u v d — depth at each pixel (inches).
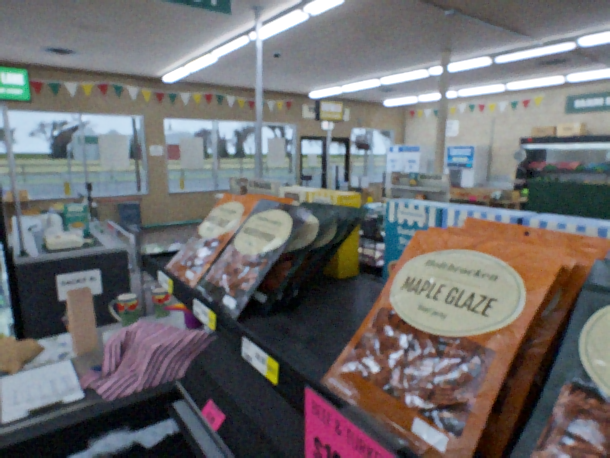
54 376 54.96
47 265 120.53
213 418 42.29
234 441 38.94
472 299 17.62
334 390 19.65
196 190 376.34
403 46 232.48
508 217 24.19
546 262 16.89
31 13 179.14
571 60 266.03
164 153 352.17
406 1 164.38
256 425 38.36
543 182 206.62
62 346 63.94
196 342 58.08
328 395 19.15
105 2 166.03
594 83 350.90
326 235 32.62
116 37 215.62
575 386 13.62
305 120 433.79
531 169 380.32
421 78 329.42
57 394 50.84
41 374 55.46
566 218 23.18
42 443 42.04
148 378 53.09
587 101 356.57
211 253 36.20
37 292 120.08
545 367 18.27
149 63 276.97
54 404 48.32
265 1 164.64
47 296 121.77
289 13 174.01
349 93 410.40
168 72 306.58
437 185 238.26
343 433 17.62
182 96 353.55
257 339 24.78
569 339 14.86
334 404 18.76
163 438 50.02
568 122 371.04
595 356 13.71
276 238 30.79
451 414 15.41
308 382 20.44
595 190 188.49
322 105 172.61
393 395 17.20
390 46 232.53
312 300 32.63
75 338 60.38
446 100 245.25
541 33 207.21
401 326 19.09
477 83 351.92
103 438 45.67
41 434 41.88
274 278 30.96
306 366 22.45
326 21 189.18
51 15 181.67
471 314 17.18
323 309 30.73
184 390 47.87
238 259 31.87
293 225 30.90
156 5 169.27
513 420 16.00
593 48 236.09
